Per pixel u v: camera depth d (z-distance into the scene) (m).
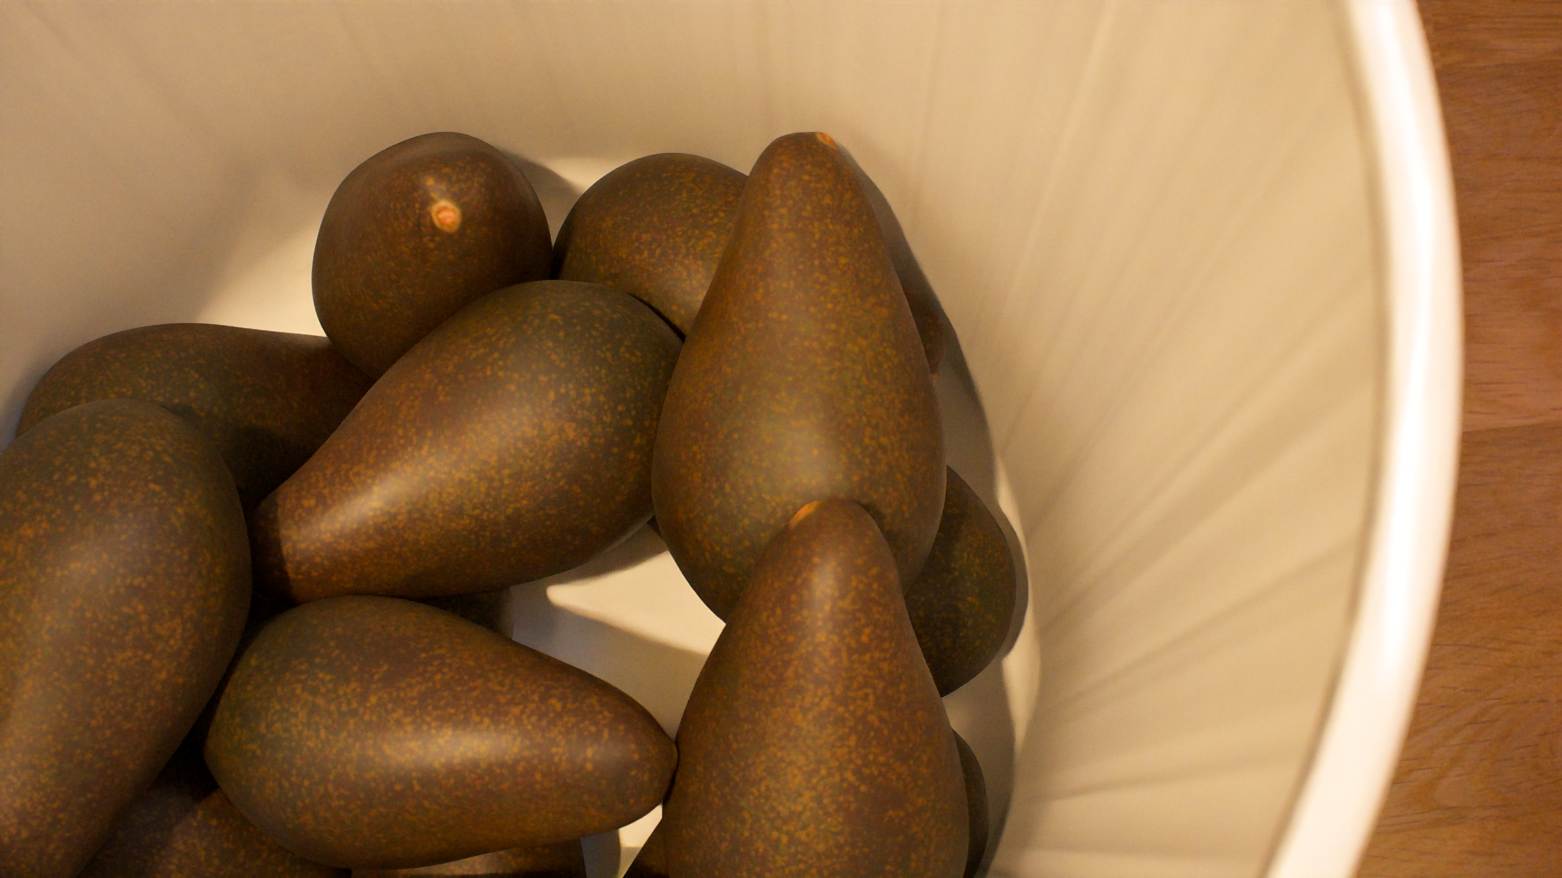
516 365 0.472
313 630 0.452
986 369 0.520
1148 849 0.284
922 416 0.461
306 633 0.451
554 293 0.485
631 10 0.471
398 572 0.475
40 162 0.452
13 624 0.416
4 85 0.421
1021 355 0.473
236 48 0.467
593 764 0.431
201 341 0.502
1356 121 0.214
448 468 0.468
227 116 0.494
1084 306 0.395
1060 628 0.488
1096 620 0.426
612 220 0.522
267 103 0.498
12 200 0.453
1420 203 0.205
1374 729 0.194
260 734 0.441
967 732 0.554
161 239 0.521
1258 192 0.266
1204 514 0.312
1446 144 0.588
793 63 0.461
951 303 0.516
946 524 0.508
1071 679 0.456
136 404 0.447
